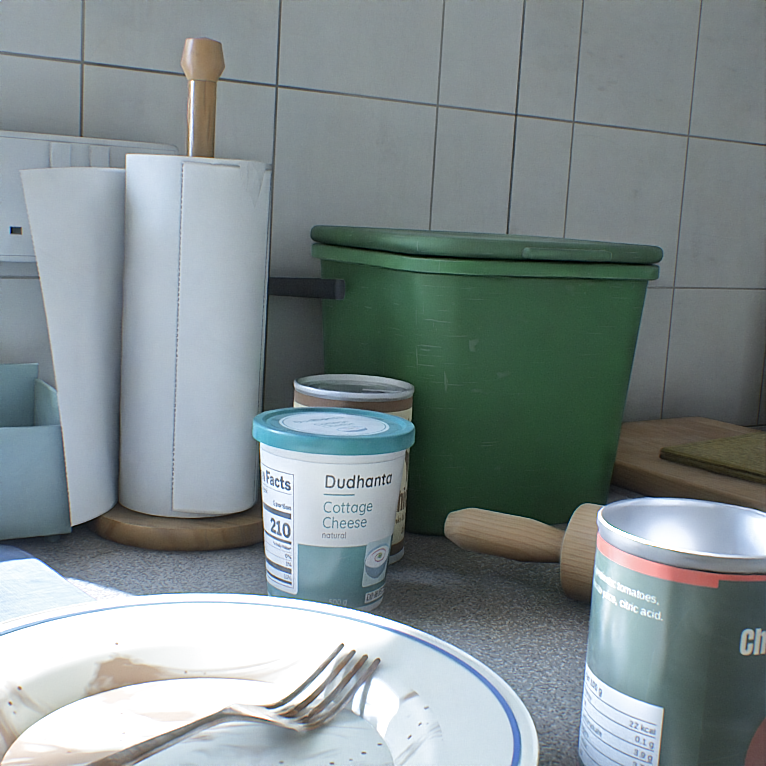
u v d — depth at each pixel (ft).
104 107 2.615
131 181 2.273
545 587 2.171
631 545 1.281
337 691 1.489
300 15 2.846
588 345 2.534
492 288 2.369
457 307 2.342
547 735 1.551
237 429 2.310
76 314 2.237
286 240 2.924
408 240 2.314
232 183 2.236
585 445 2.596
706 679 1.253
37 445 2.205
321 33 2.886
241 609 1.668
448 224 3.194
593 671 1.355
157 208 2.230
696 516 1.469
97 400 2.296
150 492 2.315
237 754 1.348
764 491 2.764
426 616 1.978
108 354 2.362
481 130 3.205
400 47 3.018
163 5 2.652
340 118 2.954
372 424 2.012
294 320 2.974
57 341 2.203
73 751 1.331
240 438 2.318
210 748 1.358
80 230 2.246
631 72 3.473
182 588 2.046
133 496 2.341
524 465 2.519
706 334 3.843
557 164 3.371
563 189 3.399
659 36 3.513
